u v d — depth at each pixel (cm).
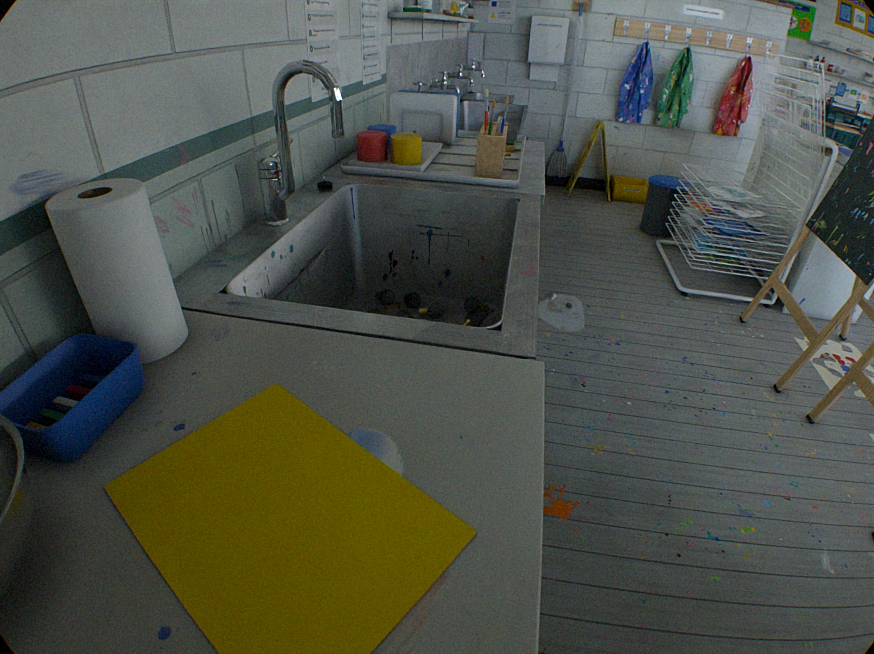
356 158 130.5
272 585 35.3
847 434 164.5
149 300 54.0
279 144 86.2
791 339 218.8
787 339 218.7
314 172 123.1
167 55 64.9
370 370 58.0
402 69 188.0
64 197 47.9
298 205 105.6
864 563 118.7
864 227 158.8
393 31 167.4
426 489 43.7
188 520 39.5
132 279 51.4
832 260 217.9
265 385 55.0
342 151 139.8
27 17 40.7
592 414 172.6
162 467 44.1
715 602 113.5
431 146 145.1
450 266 128.0
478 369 58.8
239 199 91.2
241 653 30.8
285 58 98.7
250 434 48.4
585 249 296.4
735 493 143.1
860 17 511.2
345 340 63.0
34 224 49.0
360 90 146.3
